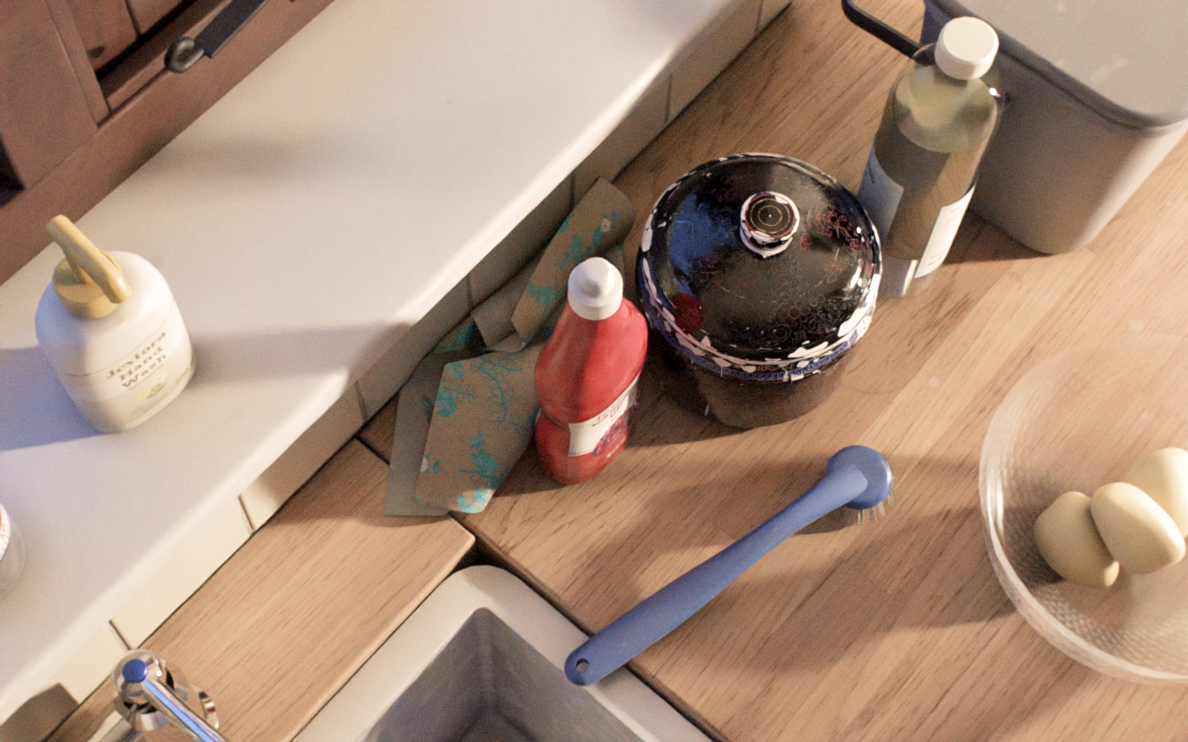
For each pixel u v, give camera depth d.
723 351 1.075
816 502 1.108
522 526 1.139
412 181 1.058
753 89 1.292
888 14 1.323
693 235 1.088
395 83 1.089
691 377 1.117
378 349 1.021
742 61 1.303
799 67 1.301
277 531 1.135
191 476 0.972
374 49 1.100
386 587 1.119
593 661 1.087
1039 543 1.102
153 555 0.954
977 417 1.179
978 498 1.154
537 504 1.146
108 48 0.998
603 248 1.195
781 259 1.075
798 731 1.084
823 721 1.087
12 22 0.890
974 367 1.195
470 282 1.151
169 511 0.963
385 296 1.024
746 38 1.282
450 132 1.074
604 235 1.186
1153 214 1.251
